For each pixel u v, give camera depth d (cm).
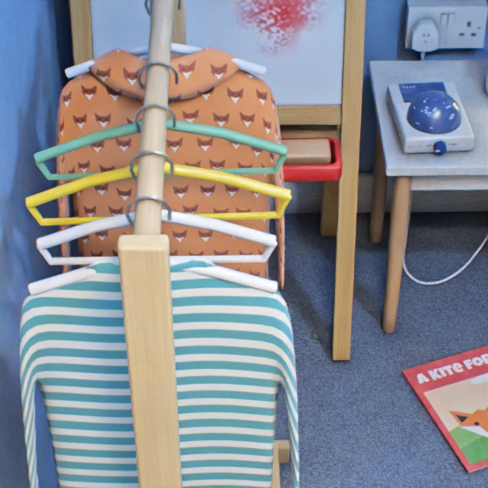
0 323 150.8
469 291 246.5
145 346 117.1
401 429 219.5
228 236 169.1
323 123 206.9
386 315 235.1
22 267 167.5
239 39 199.7
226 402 134.2
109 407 133.6
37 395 178.7
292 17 197.9
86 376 130.8
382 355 233.2
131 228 167.4
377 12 236.1
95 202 165.0
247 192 164.3
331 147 207.4
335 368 230.7
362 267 251.9
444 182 215.9
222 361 130.2
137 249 109.7
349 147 209.2
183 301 124.8
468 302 244.1
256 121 156.9
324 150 202.7
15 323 161.4
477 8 232.0
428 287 247.4
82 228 128.2
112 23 198.0
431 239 258.4
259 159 160.5
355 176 211.9
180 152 159.9
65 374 130.9
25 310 125.6
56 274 200.4
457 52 241.9
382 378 228.8
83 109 156.2
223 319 126.5
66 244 168.8
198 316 126.2
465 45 237.0
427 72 232.2
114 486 142.1
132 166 123.6
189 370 131.0
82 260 131.1
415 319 240.5
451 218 263.6
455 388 225.7
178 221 127.5
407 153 212.5
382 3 234.9
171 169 123.9
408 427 219.8
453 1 233.6
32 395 133.2
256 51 200.8
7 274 156.1
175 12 158.3
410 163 211.0
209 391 133.2
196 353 129.5
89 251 170.4
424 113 210.9
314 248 256.3
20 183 166.7
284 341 127.6
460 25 234.2
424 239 258.4
